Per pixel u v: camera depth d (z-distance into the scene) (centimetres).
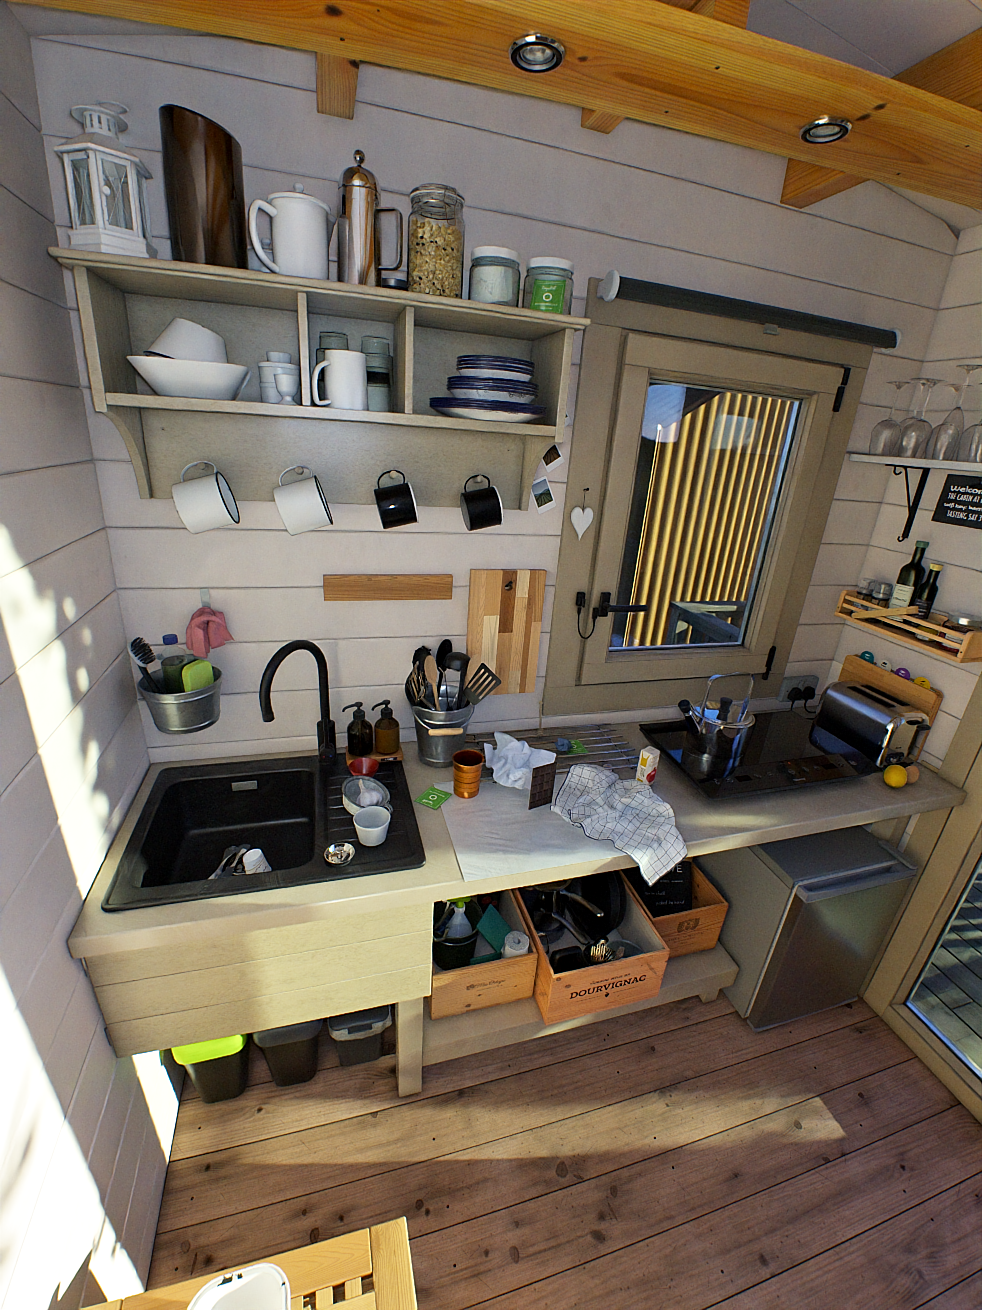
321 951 113.6
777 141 101.4
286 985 114.5
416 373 125.9
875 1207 135.9
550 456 143.3
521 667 162.0
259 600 136.3
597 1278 121.2
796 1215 133.9
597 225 126.0
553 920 181.8
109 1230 99.7
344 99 99.2
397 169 111.4
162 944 98.5
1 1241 68.6
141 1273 112.0
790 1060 171.2
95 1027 102.1
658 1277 121.9
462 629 154.9
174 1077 145.7
